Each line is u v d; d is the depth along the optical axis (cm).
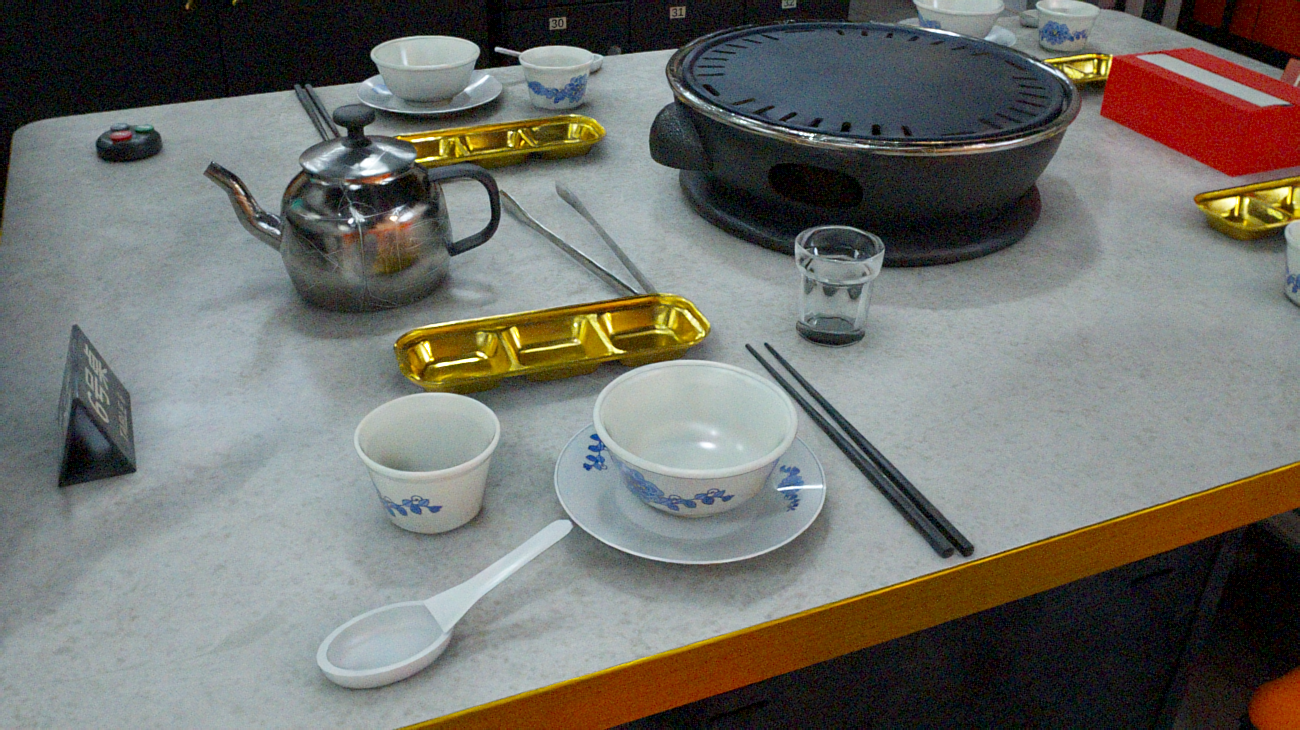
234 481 67.6
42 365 78.0
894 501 66.4
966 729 111.2
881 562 62.6
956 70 101.9
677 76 98.7
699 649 57.4
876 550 63.4
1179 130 115.9
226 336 81.7
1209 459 71.2
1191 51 124.7
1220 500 69.5
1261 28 390.4
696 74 100.2
